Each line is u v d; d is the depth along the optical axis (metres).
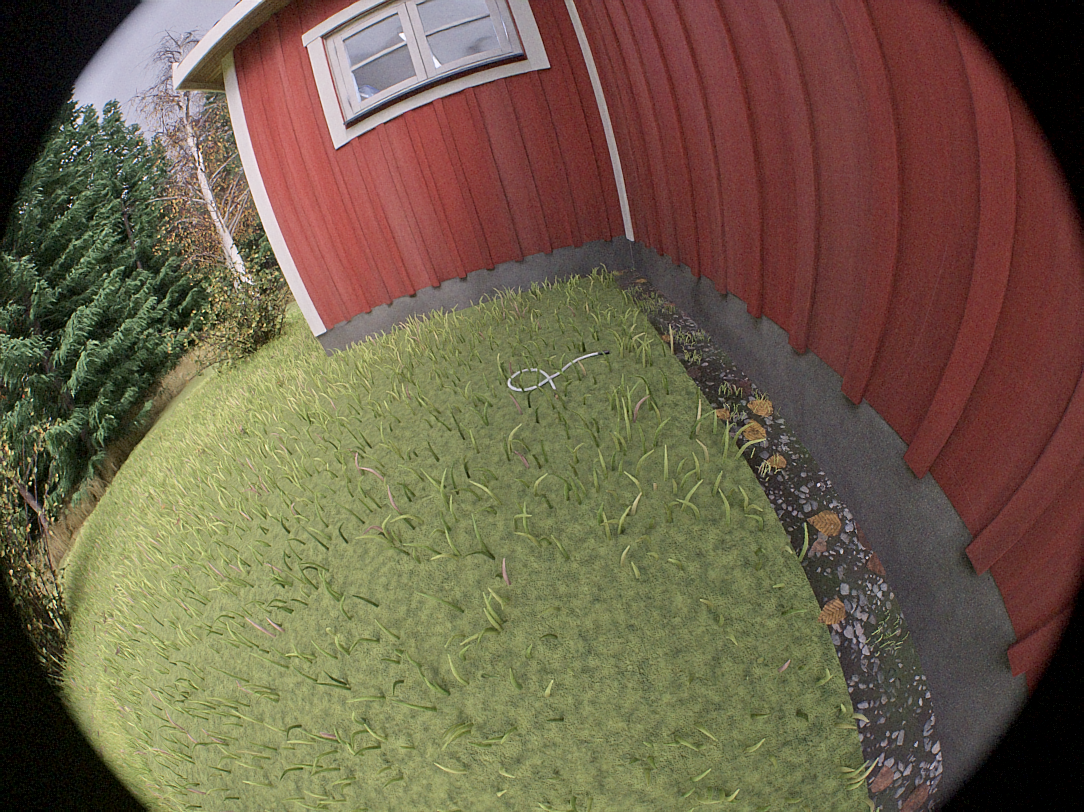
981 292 0.094
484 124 1.197
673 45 0.419
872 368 0.311
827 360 0.421
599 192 1.425
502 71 1.011
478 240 1.563
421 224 1.496
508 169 1.353
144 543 0.686
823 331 0.415
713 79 0.387
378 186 1.337
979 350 0.113
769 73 0.250
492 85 1.066
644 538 0.459
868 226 0.242
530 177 1.373
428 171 1.314
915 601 0.192
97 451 1.618
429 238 1.547
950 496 0.166
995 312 0.081
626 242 1.602
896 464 0.277
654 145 0.825
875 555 0.306
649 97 0.667
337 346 1.899
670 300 1.230
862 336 0.312
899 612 0.216
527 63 0.988
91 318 1.378
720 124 0.461
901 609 0.216
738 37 0.244
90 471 1.301
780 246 0.464
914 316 0.212
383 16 0.700
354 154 1.202
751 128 0.373
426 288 1.721
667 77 0.521
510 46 0.938
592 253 1.641
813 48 0.140
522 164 1.330
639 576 0.449
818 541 0.378
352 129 1.101
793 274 0.454
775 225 0.454
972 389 0.132
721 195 0.594
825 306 0.393
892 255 0.213
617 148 1.159
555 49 0.942
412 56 0.913
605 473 0.620
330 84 0.896
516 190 1.423
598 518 0.537
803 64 0.178
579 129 1.220
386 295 1.709
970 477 0.135
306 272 1.558
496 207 1.473
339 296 1.681
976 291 0.101
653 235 1.184
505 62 0.986
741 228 0.573
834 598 0.299
